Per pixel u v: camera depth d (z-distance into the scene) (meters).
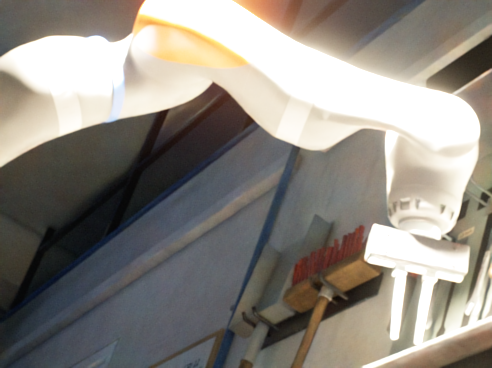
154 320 4.171
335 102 1.757
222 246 3.958
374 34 3.556
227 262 3.833
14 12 5.759
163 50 1.754
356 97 1.753
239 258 3.756
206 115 5.202
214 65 1.747
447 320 2.443
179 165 6.282
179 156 6.235
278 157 3.940
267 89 1.761
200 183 4.565
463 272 1.733
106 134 6.224
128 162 6.341
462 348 1.266
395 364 1.341
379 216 3.030
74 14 5.695
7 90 1.708
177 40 1.736
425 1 3.535
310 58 1.785
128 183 5.690
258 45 1.754
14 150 1.737
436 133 1.725
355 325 2.829
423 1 3.388
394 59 3.506
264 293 3.369
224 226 4.048
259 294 3.367
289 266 3.330
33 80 1.699
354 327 2.828
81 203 6.646
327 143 1.790
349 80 1.770
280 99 1.764
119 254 5.053
